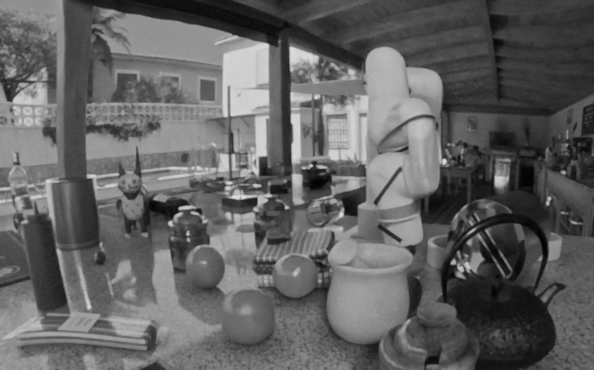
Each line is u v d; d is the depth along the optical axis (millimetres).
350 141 11155
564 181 2548
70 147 1358
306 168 2168
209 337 440
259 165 2764
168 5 1678
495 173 8058
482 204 521
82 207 803
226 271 705
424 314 245
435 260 681
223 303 416
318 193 1772
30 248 433
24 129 7393
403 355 237
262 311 406
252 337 400
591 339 356
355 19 3138
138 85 11835
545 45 3338
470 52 4005
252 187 1354
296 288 532
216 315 509
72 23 1268
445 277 351
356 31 3287
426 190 522
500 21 2972
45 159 7980
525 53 3549
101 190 6135
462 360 216
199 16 1889
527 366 290
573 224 2143
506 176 7251
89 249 804
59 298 465
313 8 2638
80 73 1347
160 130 11669
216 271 592
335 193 1761
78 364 331
